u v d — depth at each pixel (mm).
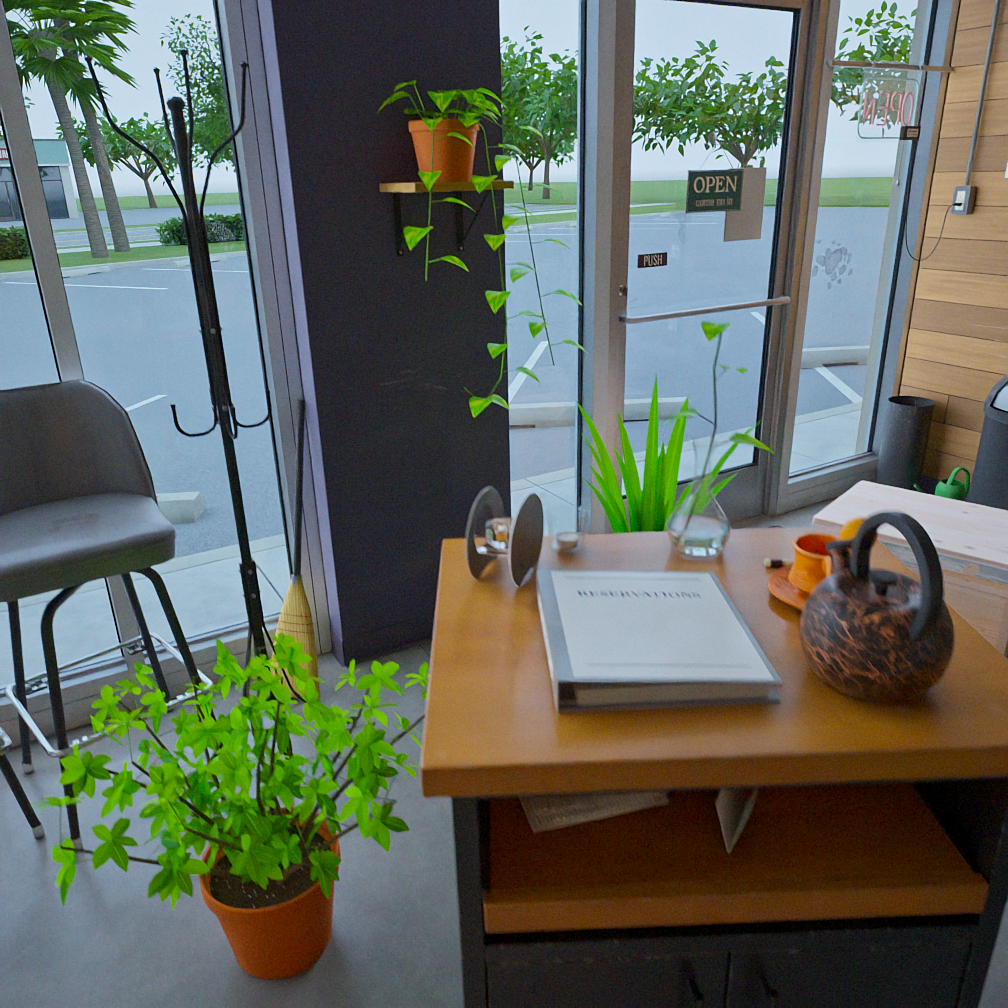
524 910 1014
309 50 2130
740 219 3272
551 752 920
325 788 1597
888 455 3932
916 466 3901
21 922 1838
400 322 2489
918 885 1022
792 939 1054
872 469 4151
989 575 2316
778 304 3499
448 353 2603
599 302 2984
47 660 1918
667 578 1232
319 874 1530
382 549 2701
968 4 3414
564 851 1087
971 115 3495
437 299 2527
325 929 1725
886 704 987
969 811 1098
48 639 1910
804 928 1056
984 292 3602
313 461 2582
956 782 1127
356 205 2314
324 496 2558
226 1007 1638
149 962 1736
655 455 2234
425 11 2247
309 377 2433
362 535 2647
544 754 918
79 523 1968
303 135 2186
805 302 3529
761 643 1120
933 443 3956
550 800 1153
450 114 2370
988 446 3313
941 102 3576
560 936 1054
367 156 2288
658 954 1057
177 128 1770
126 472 2156
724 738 936
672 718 972
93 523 1967
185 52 1605
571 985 1076
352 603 2706
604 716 979
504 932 1062
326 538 2638
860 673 954
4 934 1810
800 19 3099
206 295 1893
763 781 921
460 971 1699
